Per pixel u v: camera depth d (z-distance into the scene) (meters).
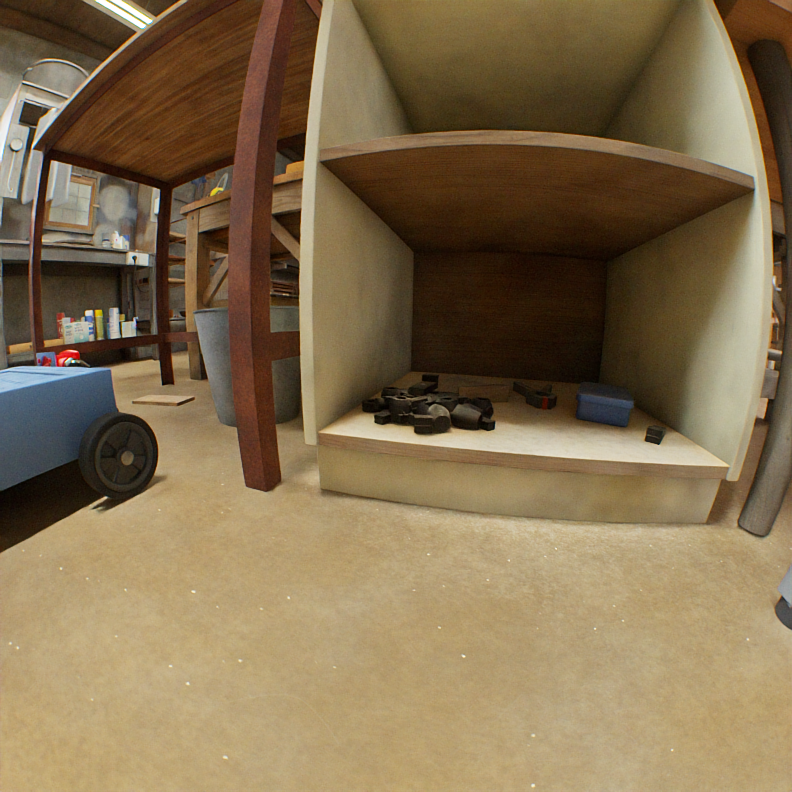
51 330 1.595
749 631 0.140
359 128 0.399
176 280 2.440
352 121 0.373
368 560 0.302
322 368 0.391
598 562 0.278
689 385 0.365
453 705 0.153
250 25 0.344
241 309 0.366
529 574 0.275
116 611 0.185
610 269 0.671
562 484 0.351
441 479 0.390
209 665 0.165
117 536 0.280
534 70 0.414
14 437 0.221
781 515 0.271
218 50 0.392
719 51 0.138
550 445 0.354
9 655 0.097
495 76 0.456
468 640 0.206
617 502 0.336
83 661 0.129
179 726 0.114
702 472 0.275
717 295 0.291
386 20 0.325
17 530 0.229
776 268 2.454
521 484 0.365
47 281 1.489
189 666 0.160
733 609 0.169
